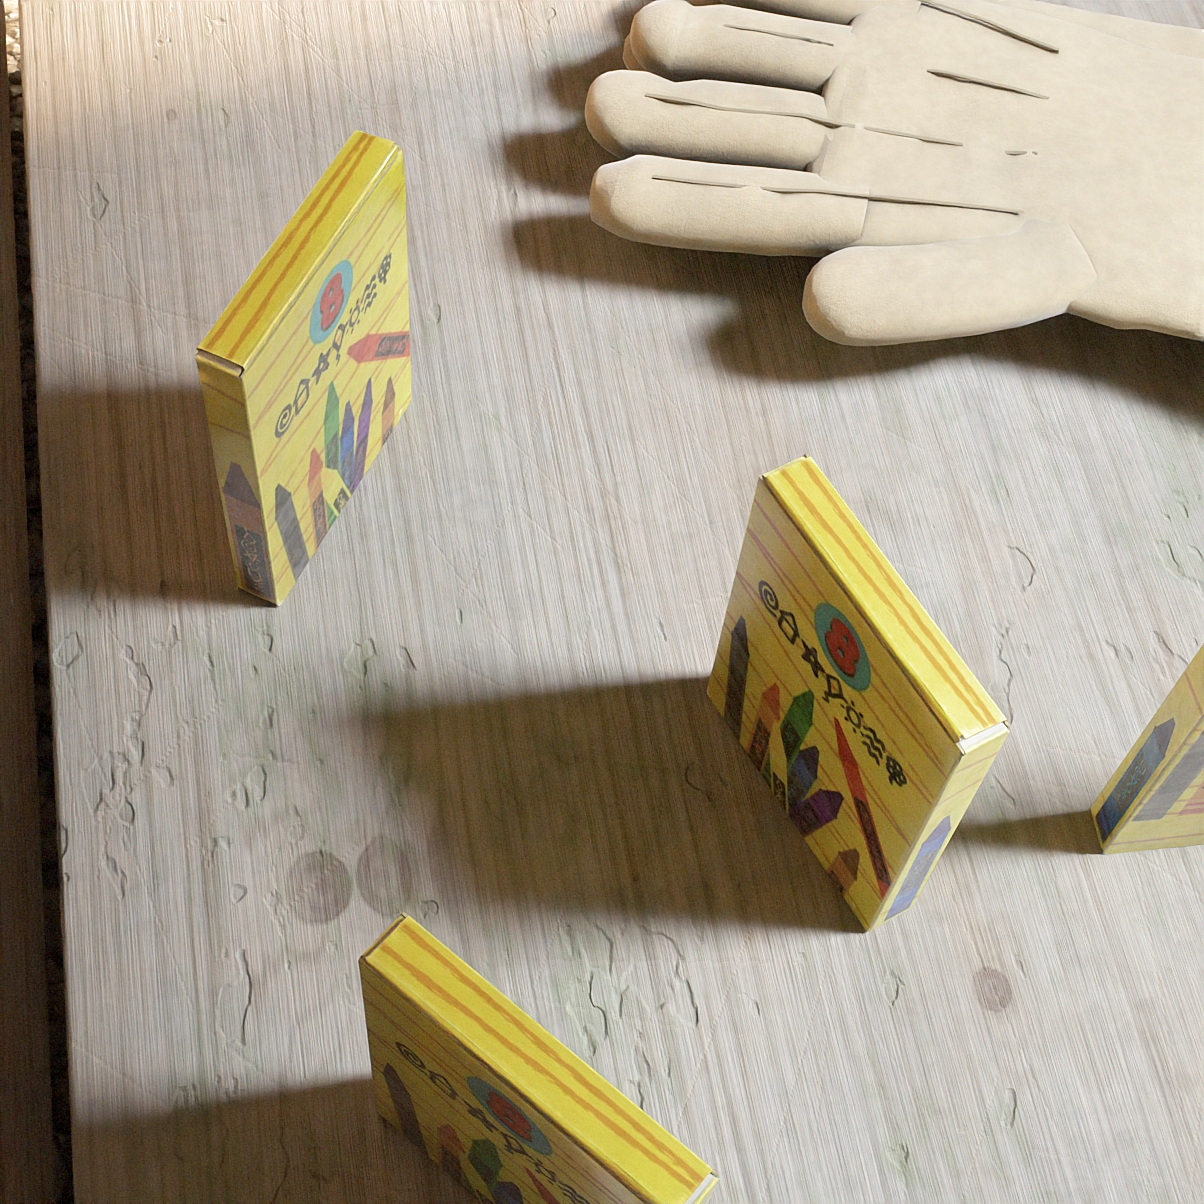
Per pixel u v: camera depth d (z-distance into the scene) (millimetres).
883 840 416
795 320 535
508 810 457
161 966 433
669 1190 320
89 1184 409
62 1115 636
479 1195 408
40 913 627
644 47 545
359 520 494
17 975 570
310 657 474
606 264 540
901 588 381
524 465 505
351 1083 423
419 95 567
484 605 484
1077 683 483
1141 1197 421
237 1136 416
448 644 478
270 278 409
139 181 545
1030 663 485
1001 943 448
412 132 560
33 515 747
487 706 470
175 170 547
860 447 515
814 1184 418
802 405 520
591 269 539
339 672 472
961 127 529
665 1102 425
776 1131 423
